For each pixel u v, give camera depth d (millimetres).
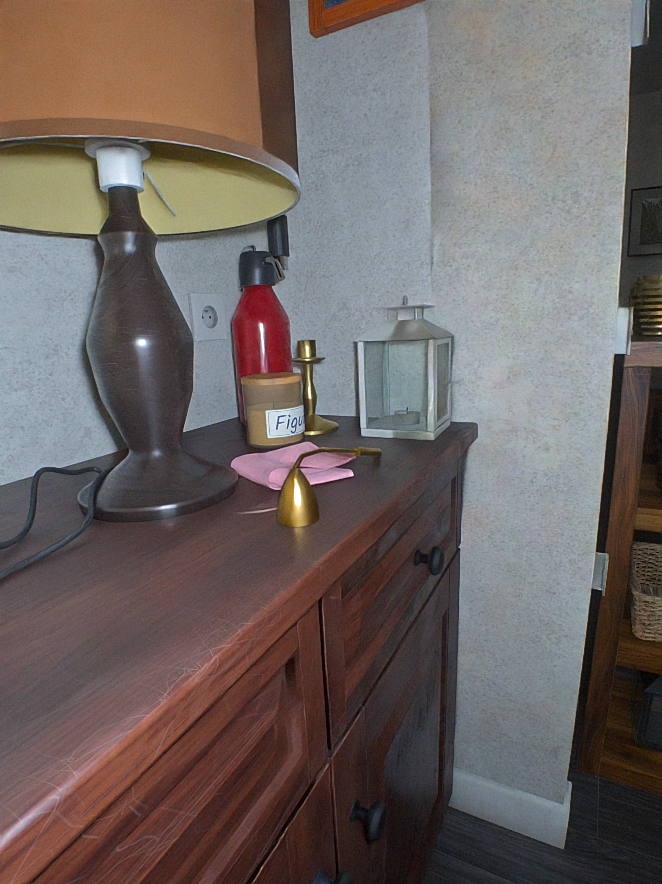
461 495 761
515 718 877
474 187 700
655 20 2386
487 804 939
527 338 716
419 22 677
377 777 528
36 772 168
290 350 775
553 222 663
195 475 448
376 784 528
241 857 297
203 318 823
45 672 222
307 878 382
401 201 754
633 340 821
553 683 825
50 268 582
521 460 763
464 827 939
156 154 538
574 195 643
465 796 960
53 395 600
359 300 828
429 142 713
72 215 516
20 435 567
